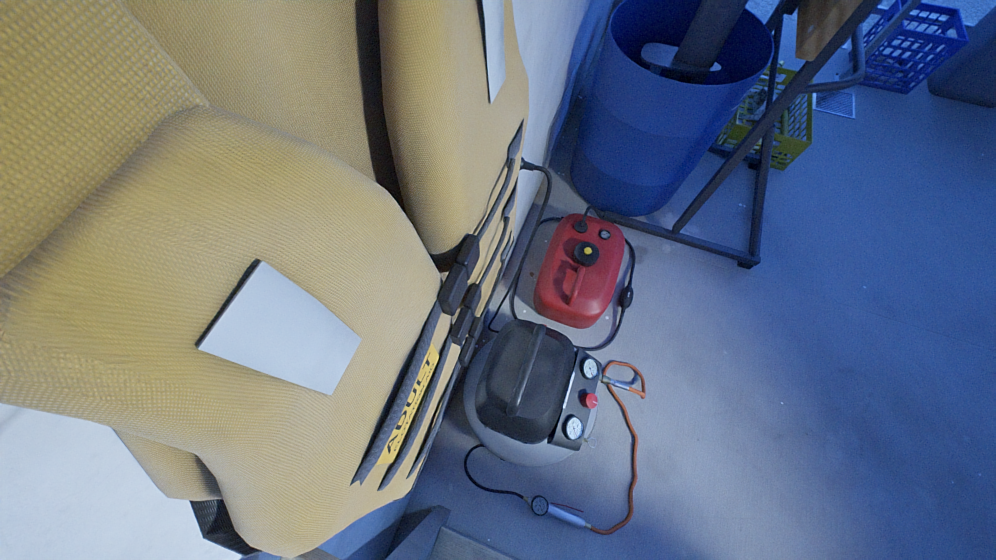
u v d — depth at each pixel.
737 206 1.524
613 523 1.050
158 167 0.085
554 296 1.185
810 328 1.299
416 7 0.166
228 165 0.098
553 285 1.189
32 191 0.071
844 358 1.253
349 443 0.210
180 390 0.100
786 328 1.299
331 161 0.136
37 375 0.075
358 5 0.182
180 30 0.113
